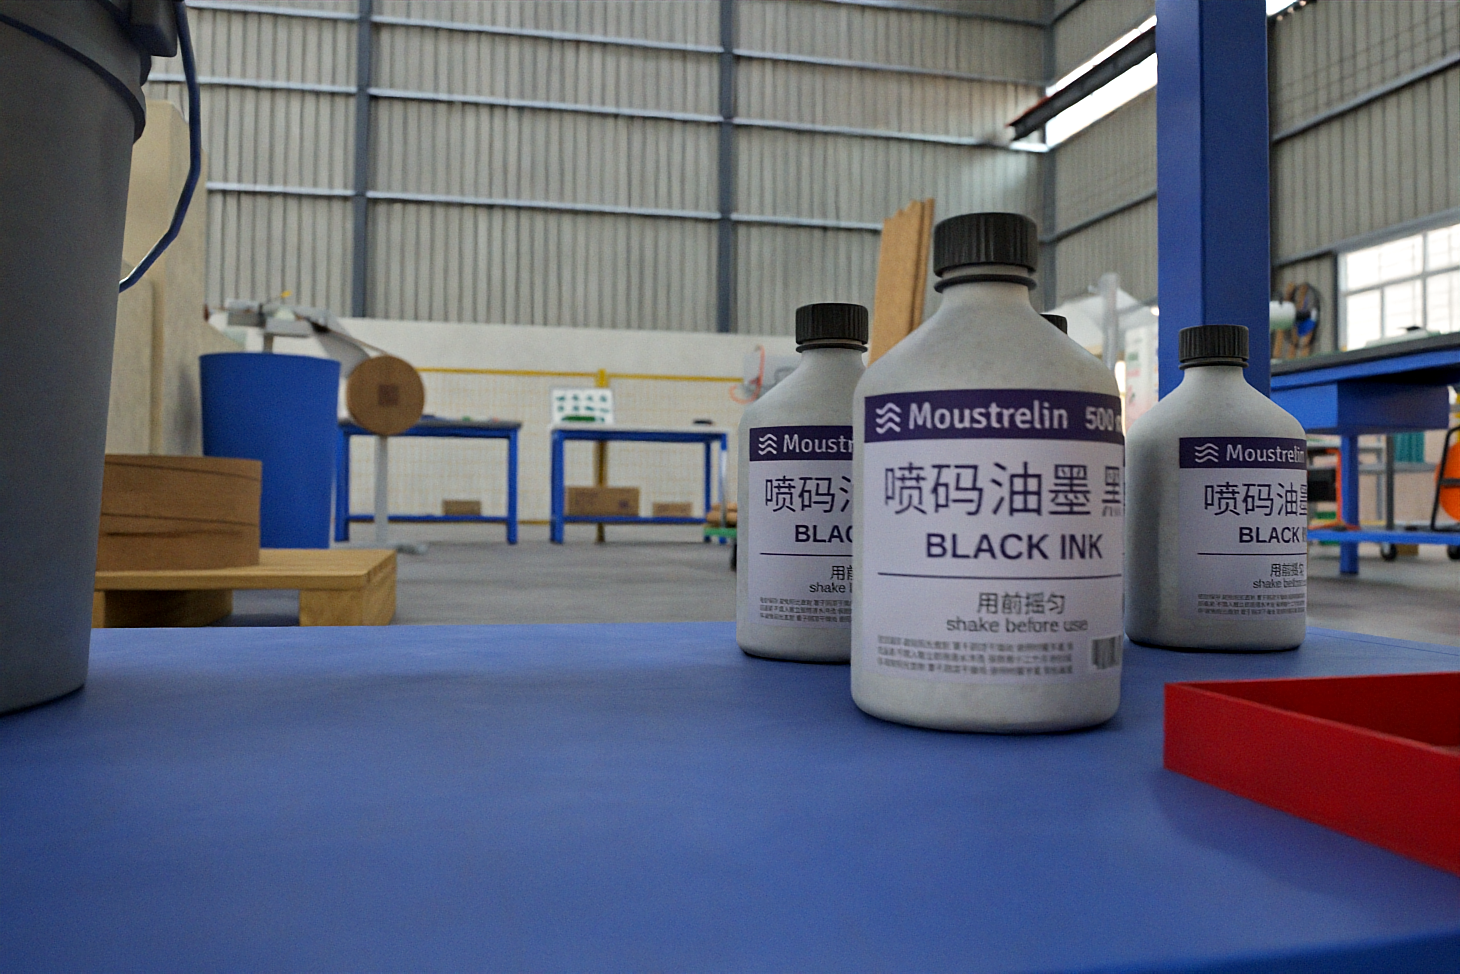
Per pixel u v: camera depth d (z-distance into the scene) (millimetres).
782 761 304
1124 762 304
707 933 180
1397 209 13500
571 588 3535
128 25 388
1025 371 338
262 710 369
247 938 174
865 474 364
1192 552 545
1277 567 540
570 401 8245
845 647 491
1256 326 720
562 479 7726
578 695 408
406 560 5222
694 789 273
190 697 392
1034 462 337
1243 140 719
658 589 3527
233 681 429
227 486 1841
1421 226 12963
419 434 8013
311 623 1703
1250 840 231
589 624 655
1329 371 4049
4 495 343
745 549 517
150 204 3942
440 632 606
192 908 187
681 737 335
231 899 192
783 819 247
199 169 453
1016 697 336
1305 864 215
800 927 183
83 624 396
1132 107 18995
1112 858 220
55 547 368
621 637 591
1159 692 423
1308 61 14957
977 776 288
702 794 268
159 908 186
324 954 169
